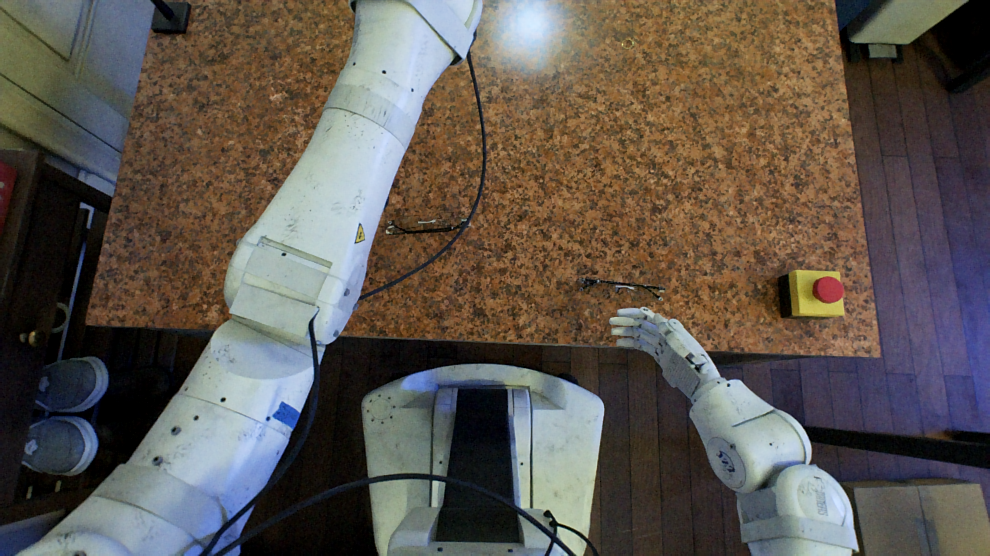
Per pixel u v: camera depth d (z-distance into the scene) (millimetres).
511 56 952
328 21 969
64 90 1437
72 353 1205
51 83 1394
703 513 1459
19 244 963
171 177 898
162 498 337
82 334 1215
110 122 1612
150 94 934
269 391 398
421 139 914
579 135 916
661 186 894
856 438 1223
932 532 1356
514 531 692
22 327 983
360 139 444
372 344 1567
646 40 960
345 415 1520
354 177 439
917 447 1050
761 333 836
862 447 1203
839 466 1488
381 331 837
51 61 1396
